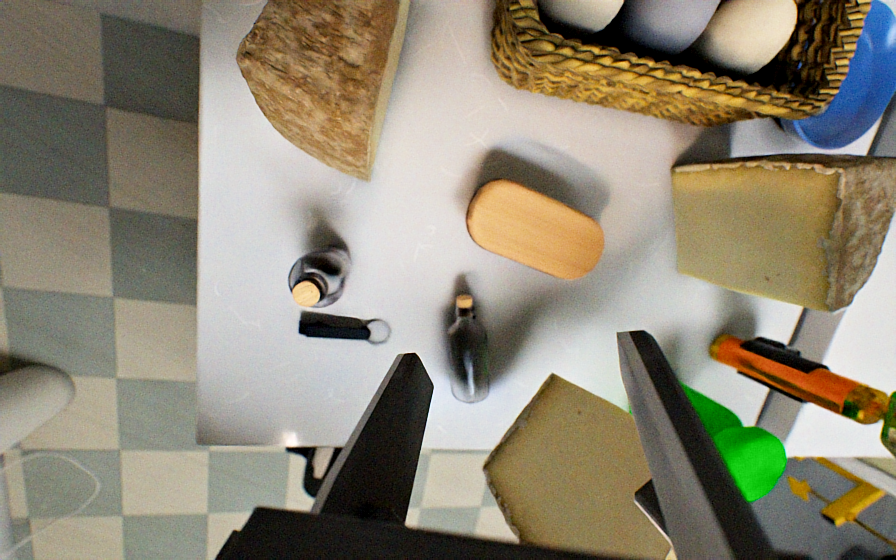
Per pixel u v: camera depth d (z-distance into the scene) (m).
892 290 0.406
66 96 0.930
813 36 0.245
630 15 0.235
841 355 0.417
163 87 0.965
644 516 0.183
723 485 0.051
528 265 0.272
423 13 0.250
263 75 0.140
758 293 0.275
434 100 0.265
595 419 0.237
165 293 1.097
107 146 0.975
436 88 0.264
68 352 1.086
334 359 0.302
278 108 0.162
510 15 0.194
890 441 0.258
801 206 0.229
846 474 1.610
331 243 0.277
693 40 0.235
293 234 0.270
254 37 0.135
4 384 0.953
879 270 0.394
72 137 0.954
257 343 0.286
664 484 0.065
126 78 0.945
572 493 0.213
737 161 0.260
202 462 1.259
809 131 0.325
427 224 0.288
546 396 0.275
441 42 0.256
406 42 0.252
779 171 0.235
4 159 0.938
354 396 0.314
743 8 0.229
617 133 0.299
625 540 0.181
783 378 0.312
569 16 0.220
